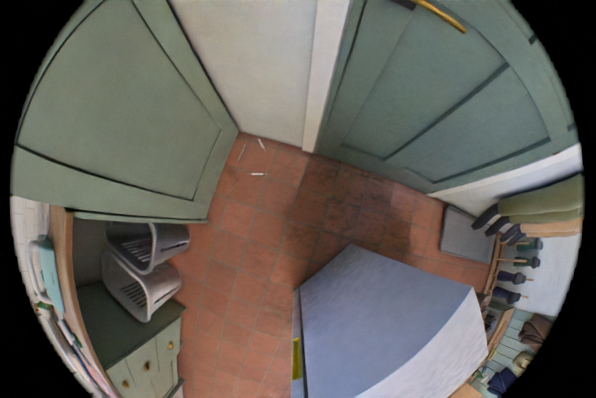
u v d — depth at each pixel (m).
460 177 0.662
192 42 0.392
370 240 1.037
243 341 0.920
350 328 0.373
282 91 0.618
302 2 0.239
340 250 1.027
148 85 0.330
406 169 0.891
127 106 0.292
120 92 0.246
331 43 0.335
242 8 0.268
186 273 0.985
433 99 0.386
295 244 1.030
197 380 0.811
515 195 0.436
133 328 0.467
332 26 0.282
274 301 0.975
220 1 0.237
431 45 0.229
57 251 0.127
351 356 0.274
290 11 0.271
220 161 0.975
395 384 0.159
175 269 0.975
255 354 0.903
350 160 1.032
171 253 0.797
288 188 1.078
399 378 0.162
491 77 0.176
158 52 0.294
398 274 0.433
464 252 1.014
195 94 0.556
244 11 0.278
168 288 0.791
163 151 0.515
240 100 0.749
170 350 0.656
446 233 1.039
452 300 0.209
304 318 0.587
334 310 0.510
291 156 1.107
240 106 0.805
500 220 0.644
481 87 0.225
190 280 0.979
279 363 0.893
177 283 0.911
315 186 1.081
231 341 0.916
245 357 0.895
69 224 0.159
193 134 0.658
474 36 0.124
